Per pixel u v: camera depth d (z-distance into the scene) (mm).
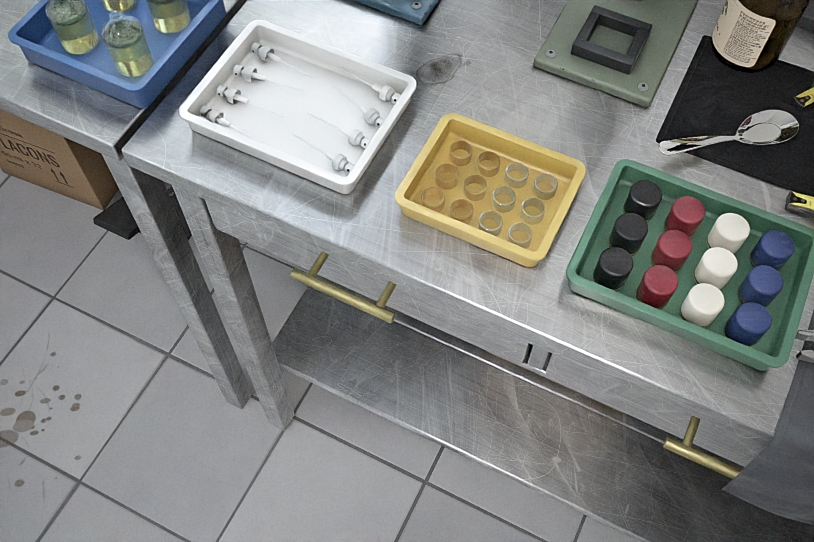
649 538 1335
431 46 980
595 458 1400
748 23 896
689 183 847
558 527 1588
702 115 929
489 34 990
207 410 1700
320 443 1668
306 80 948
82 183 1859
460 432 1421
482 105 936
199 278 1283
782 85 950
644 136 915
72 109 930
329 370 1476
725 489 835
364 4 1011
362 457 1654
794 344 792
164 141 908
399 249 842
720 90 946
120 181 1040
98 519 1592
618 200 868
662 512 1356
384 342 1504
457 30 993
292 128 913
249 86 943
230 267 1126
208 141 909
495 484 1629
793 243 804
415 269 830
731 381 773
